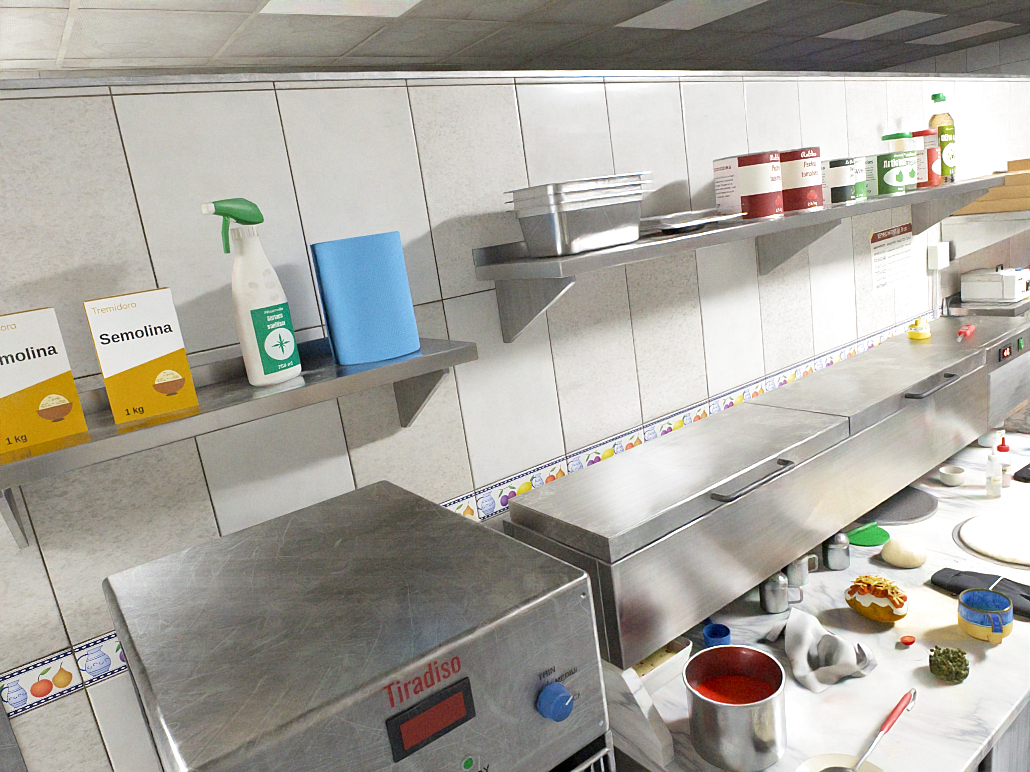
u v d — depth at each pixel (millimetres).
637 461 1598
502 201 1509
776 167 1676
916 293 2597
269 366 1095
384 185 1351
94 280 1088
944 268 2709
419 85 1375
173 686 749
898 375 1947
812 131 2128
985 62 5855
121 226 1102
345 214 1312
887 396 1783
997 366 2152
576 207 1346
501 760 812
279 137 1229
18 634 1071
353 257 1132
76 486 1100
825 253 2227
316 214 1281
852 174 1879
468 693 770
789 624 1550
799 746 1261
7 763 1075
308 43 3116
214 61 3157
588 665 878
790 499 1560
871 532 1961
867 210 1828
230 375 1209
